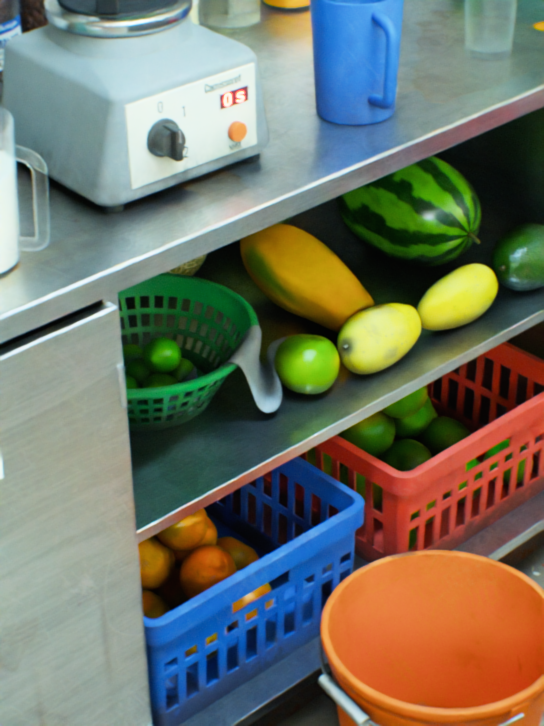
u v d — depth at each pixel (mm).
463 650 2147
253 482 2511
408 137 1849
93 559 1749
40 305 1551
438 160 2320
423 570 2102
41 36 1744
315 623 2206
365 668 2124
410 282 2337
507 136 2371
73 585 1743
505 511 2442
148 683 1930
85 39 1681
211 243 1679
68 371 1613
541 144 2327
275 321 2250
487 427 2297
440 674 2172
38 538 1678
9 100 1775
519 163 2374
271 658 2169
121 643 1837
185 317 2265
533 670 2056
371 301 2191
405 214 2276
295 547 2078
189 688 2139
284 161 1801
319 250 2205
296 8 2218
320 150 1824
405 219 2277
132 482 1771
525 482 2447
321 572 2161
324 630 1970
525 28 2136
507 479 2469
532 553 2558
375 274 2359
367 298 2182
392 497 2244
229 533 2417
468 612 2119
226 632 2169
